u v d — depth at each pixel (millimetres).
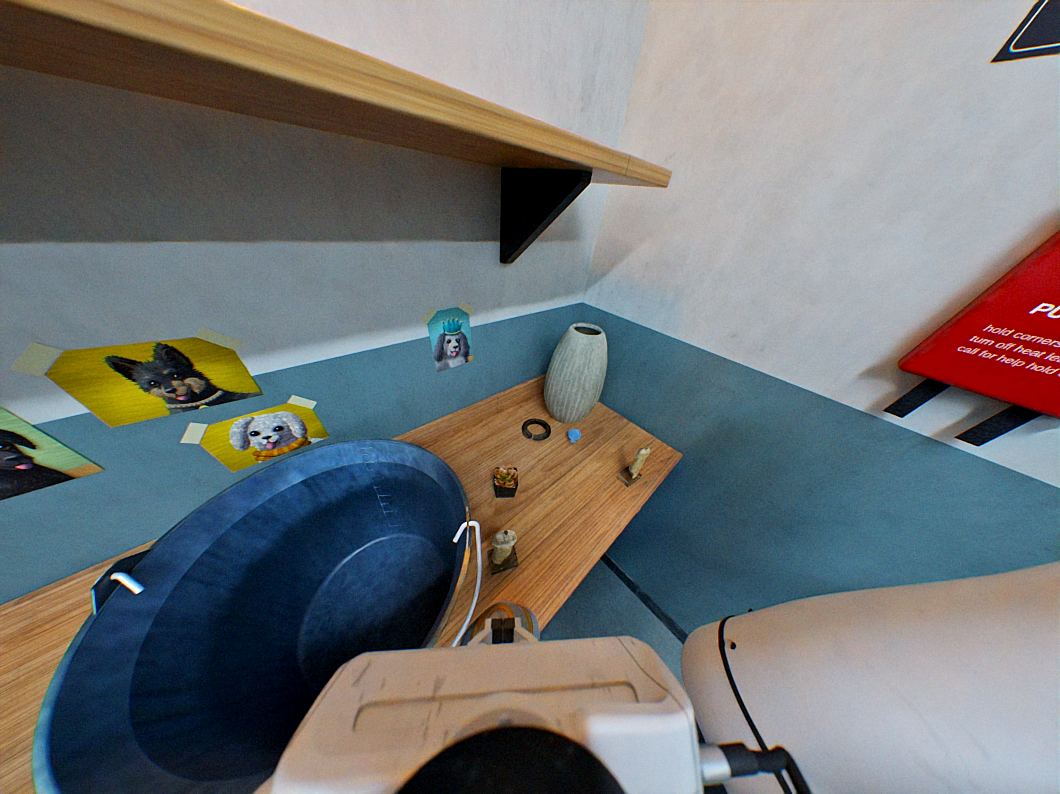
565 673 143
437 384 604
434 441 679
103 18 106
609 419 839
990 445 381
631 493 626
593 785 73
